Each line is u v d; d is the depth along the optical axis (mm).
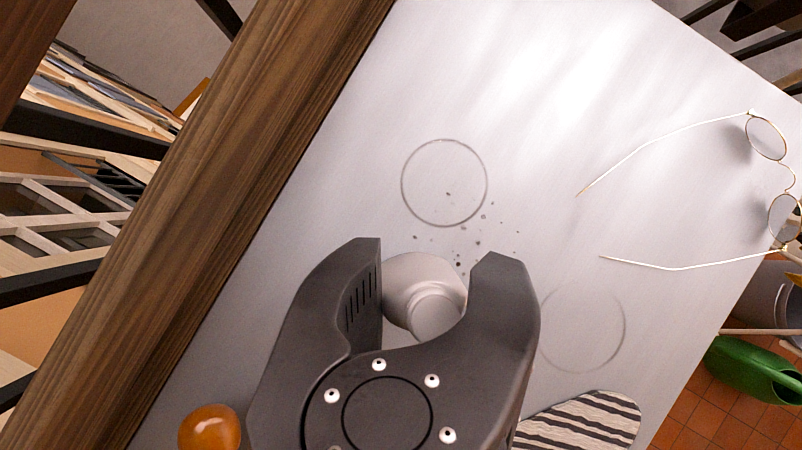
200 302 303
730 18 383
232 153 229
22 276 264
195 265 280
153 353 303
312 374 117
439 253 312
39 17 152
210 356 305
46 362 201
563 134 313
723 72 318
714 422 1249
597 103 313
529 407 322
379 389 112
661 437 1241
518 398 118
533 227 315
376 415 106
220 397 307
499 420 105
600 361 324
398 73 303
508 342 126
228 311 304
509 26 306
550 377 322
